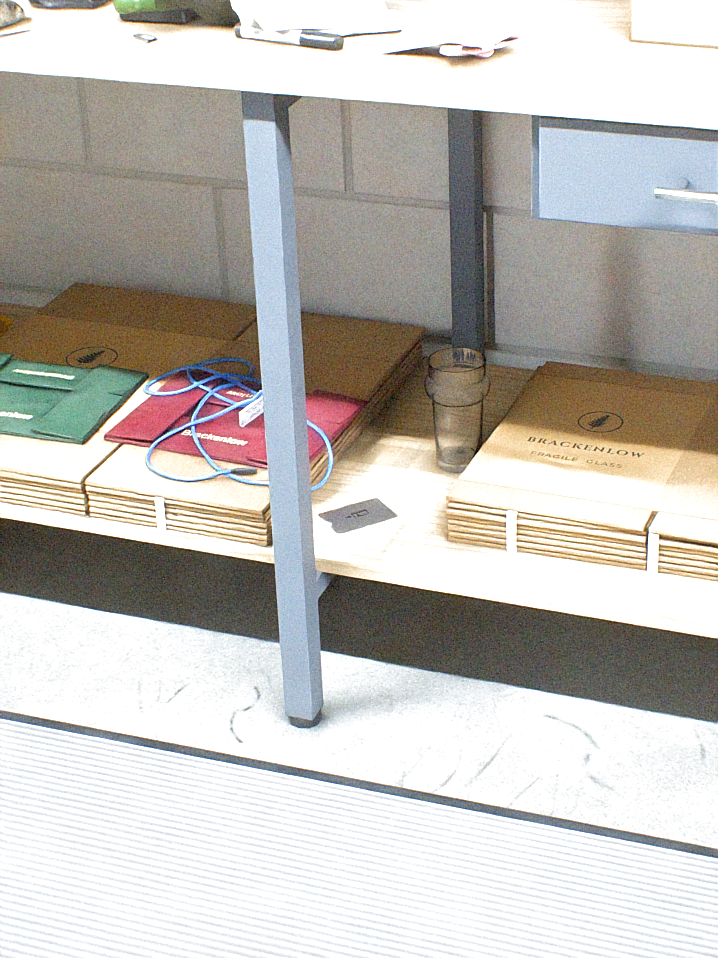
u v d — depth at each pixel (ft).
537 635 9.184
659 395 9.190
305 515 8.158
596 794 8.135
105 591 9.680
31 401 9.446
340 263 10.308
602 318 9.901
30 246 10.979
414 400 9.723
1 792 8.273
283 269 7.593
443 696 8.787
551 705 8.694
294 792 8.192
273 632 9.298
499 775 8.273
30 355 9.925
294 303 7.731
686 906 7.484
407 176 9.936
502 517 8.375
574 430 8.919
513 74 6.898
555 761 8.341
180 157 10.369
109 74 7.364
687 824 7.943
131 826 8.040
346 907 7.558
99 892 7.693
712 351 9.764
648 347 9.881
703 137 6.680
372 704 8.756
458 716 8.651
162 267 10.724
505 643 9.136
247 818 8.055
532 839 7.865
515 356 10.179
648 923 7.410
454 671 8.955
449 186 9.689
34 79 10.477
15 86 10.540
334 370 9.633
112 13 7.797
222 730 8.632
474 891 7.608
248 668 9.044
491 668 8.963
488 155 9.723
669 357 9.864
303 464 8.058
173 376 9.580
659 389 9.253
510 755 8.390
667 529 8.126
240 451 8.887
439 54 7.140
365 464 9.166
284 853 7.852
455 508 8.457
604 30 7.317
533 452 8.752
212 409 9.292
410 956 7.307
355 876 7.713
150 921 7.534
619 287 9.790
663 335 9.821
